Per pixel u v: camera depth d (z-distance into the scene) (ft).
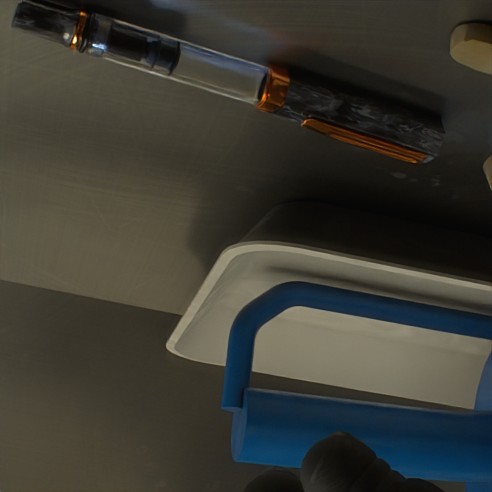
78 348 2.998
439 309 1.673
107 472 2.913
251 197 1.443
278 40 1.060
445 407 3.193
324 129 1.117
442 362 1.957
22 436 2.890
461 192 1.339
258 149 1.301
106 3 1.034
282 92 1.093
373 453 0.636
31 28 1.024
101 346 3.015
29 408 2.917
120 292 1.931
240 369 1.573
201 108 1.219
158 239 1.644
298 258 1.603
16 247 1.770
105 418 2.956
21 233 1.701
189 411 3.016
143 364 3.027
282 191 1.411
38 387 2.940
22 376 2.939
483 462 1.582
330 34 1.036
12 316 2.983
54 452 2.897
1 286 3.001
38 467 2.874
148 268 1.782
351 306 1.644
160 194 1.474
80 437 2.925
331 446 0.628
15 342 2.963
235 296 1.818
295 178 1.366
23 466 2.866
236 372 1.573
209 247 1.648
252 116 1.221
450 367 1.962
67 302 3.030
